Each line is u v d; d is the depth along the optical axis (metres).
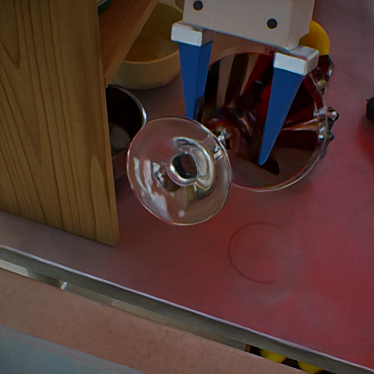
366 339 0.759
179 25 0.445
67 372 0.626
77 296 0.782
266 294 0.784
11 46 0.579
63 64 0.577
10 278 0.791
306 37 0.903
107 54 0.612
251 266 0.800
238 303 0.779
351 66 0.951
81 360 0.601
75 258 0.804
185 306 0.777
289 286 0.789
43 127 0.663
